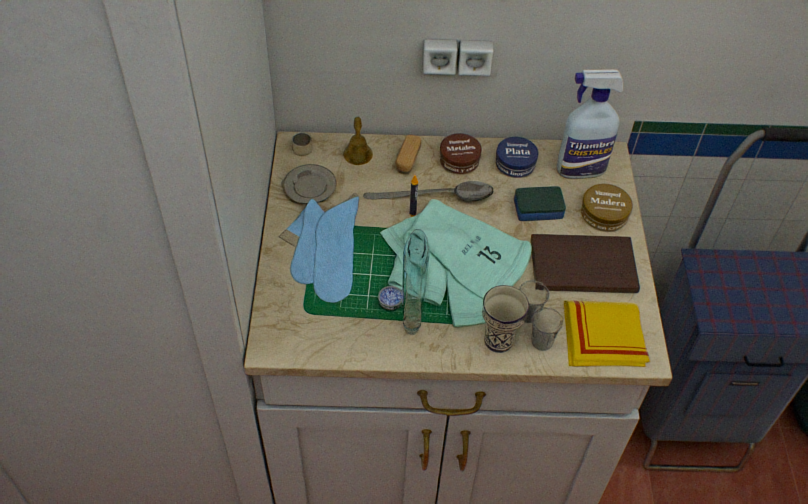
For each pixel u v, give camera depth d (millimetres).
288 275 1756
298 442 1898
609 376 1639
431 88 1919
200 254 1398
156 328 1576
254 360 1636
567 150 1873
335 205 1870
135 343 1615
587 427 1828
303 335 1672
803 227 2256
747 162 2078
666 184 2140
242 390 1725
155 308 1528
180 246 1384
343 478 2050
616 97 1932
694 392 2198
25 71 1127
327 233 1810
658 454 2530
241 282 1589
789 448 2553
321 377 1687
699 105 1947
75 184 1289
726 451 2542
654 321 1715
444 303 1723
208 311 1519
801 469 2515
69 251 1410
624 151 1992
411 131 2017
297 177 1904
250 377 1734
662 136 2018
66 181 1284
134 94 1144
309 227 1822
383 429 1846
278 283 1743
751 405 2228
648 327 1706
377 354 1652
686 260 2106
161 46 1084
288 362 1636
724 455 2534
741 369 2112
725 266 2099
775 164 2082
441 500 2119
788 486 2482
